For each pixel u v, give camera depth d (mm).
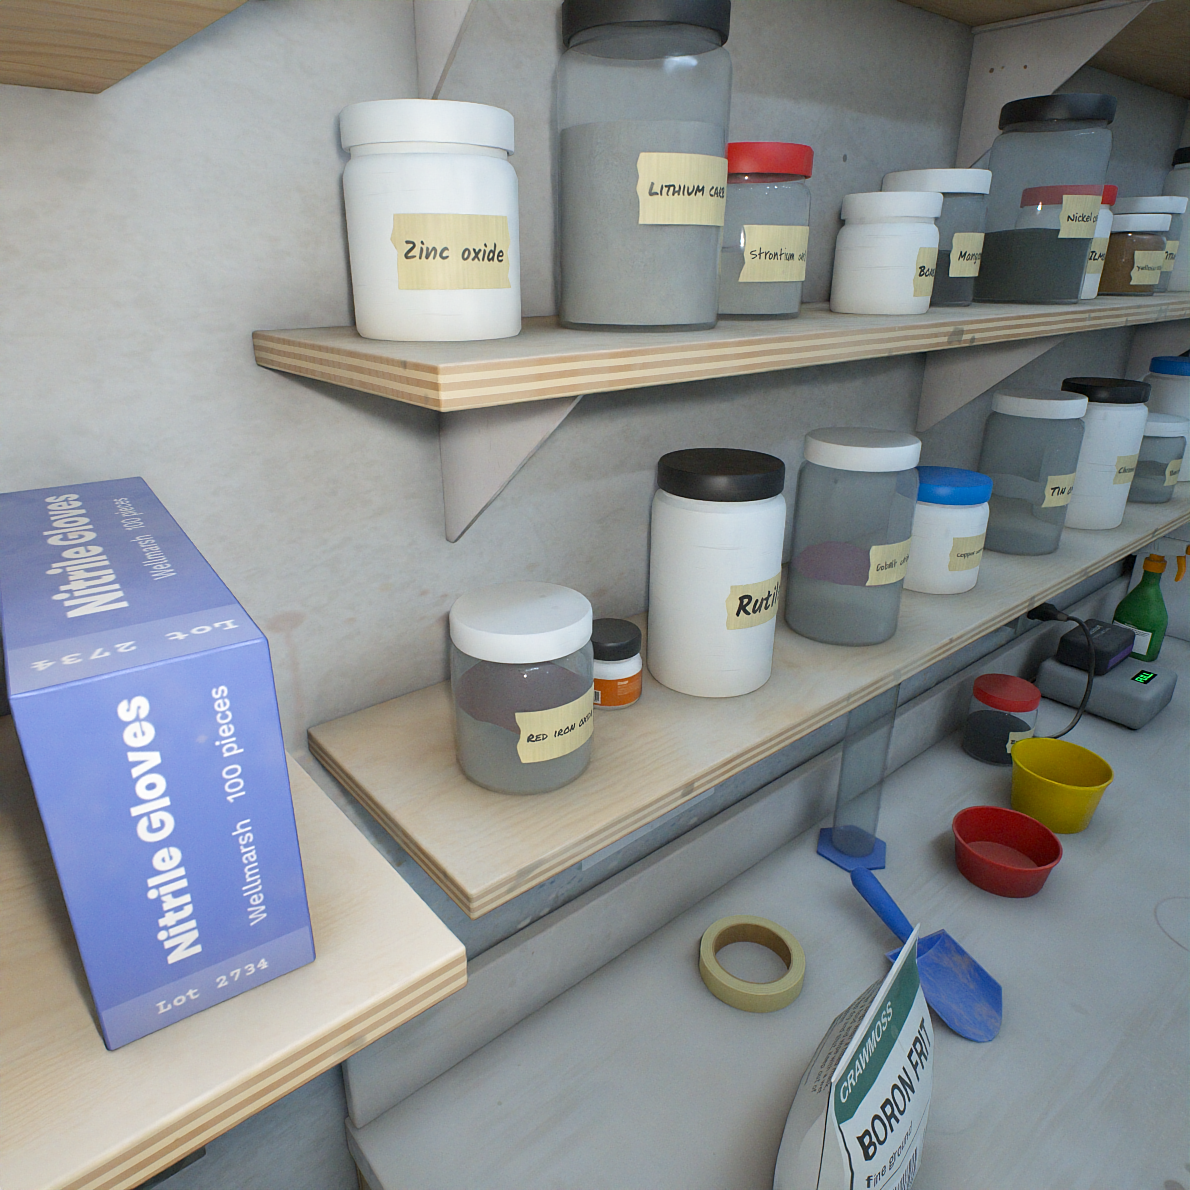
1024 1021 785
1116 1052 755
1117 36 858
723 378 742
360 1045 278
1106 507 975
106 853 237
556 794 499
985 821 1014
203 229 446
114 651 236
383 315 412
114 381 440
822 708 598
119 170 415
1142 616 1464
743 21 641
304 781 391
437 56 473
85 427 437
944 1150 672
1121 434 943
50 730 219
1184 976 835
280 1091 262
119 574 293
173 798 244
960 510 768
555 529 666
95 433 441
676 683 614
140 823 240
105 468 448
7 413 414
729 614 582
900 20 758
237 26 430
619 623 604
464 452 550
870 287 610
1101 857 1000
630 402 679
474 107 384
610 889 821
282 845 269
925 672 1191
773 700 605
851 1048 543
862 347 503
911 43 777
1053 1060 747
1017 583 823
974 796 1113
